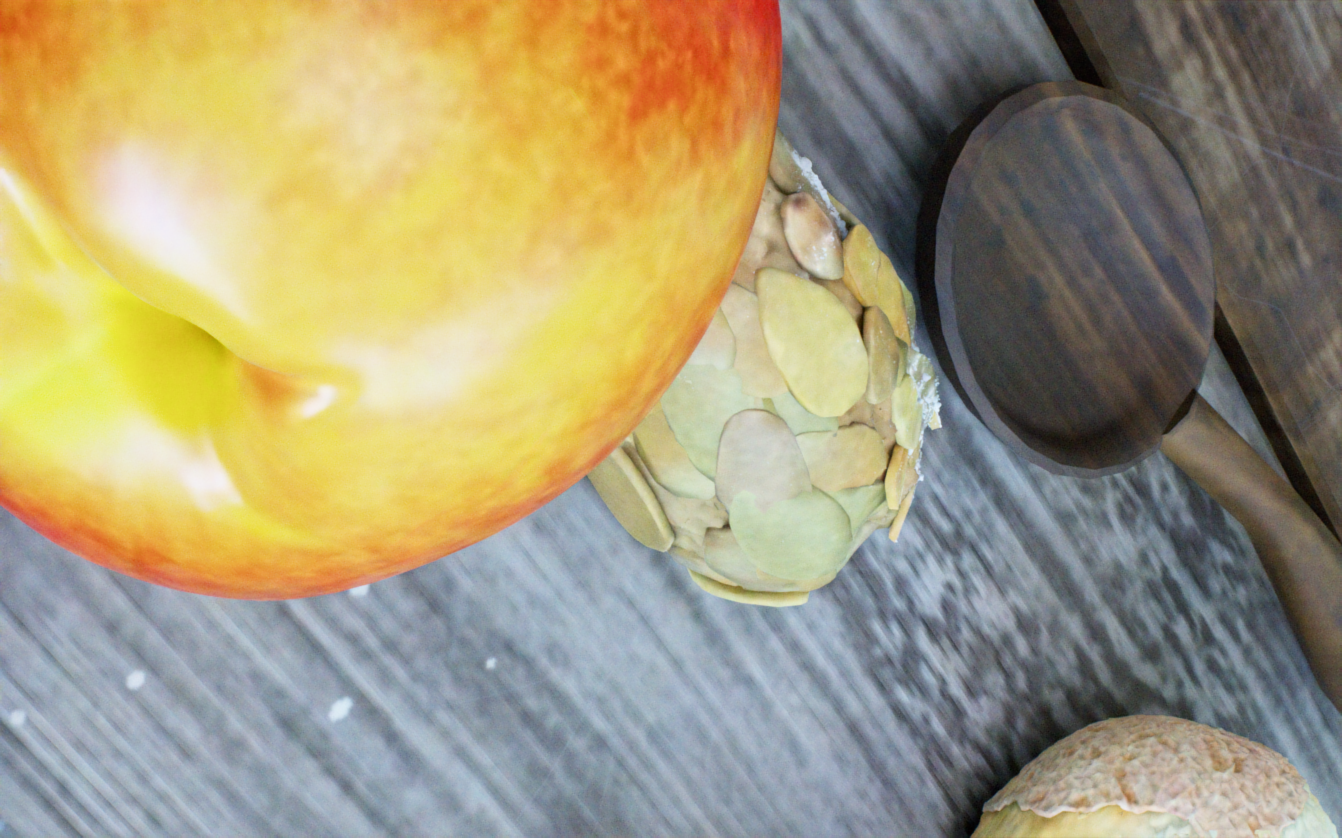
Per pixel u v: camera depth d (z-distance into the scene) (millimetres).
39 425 202
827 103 302
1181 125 334
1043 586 338
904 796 333
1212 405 348
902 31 306
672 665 307
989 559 332
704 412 265
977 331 315
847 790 327
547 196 191
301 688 280
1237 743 331
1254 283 348
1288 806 325
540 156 190
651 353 205
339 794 286
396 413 194
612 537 299
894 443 279
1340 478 366
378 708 286
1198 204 323
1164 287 330
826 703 322
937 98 311
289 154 184
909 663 328
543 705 298
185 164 185
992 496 330
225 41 183
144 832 274
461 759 294
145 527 206
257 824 281
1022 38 316
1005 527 332
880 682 326
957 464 325
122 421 201
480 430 198
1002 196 313
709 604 308
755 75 207
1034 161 313
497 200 189
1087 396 329
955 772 337
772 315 261
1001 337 319
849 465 273
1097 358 329
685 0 199
